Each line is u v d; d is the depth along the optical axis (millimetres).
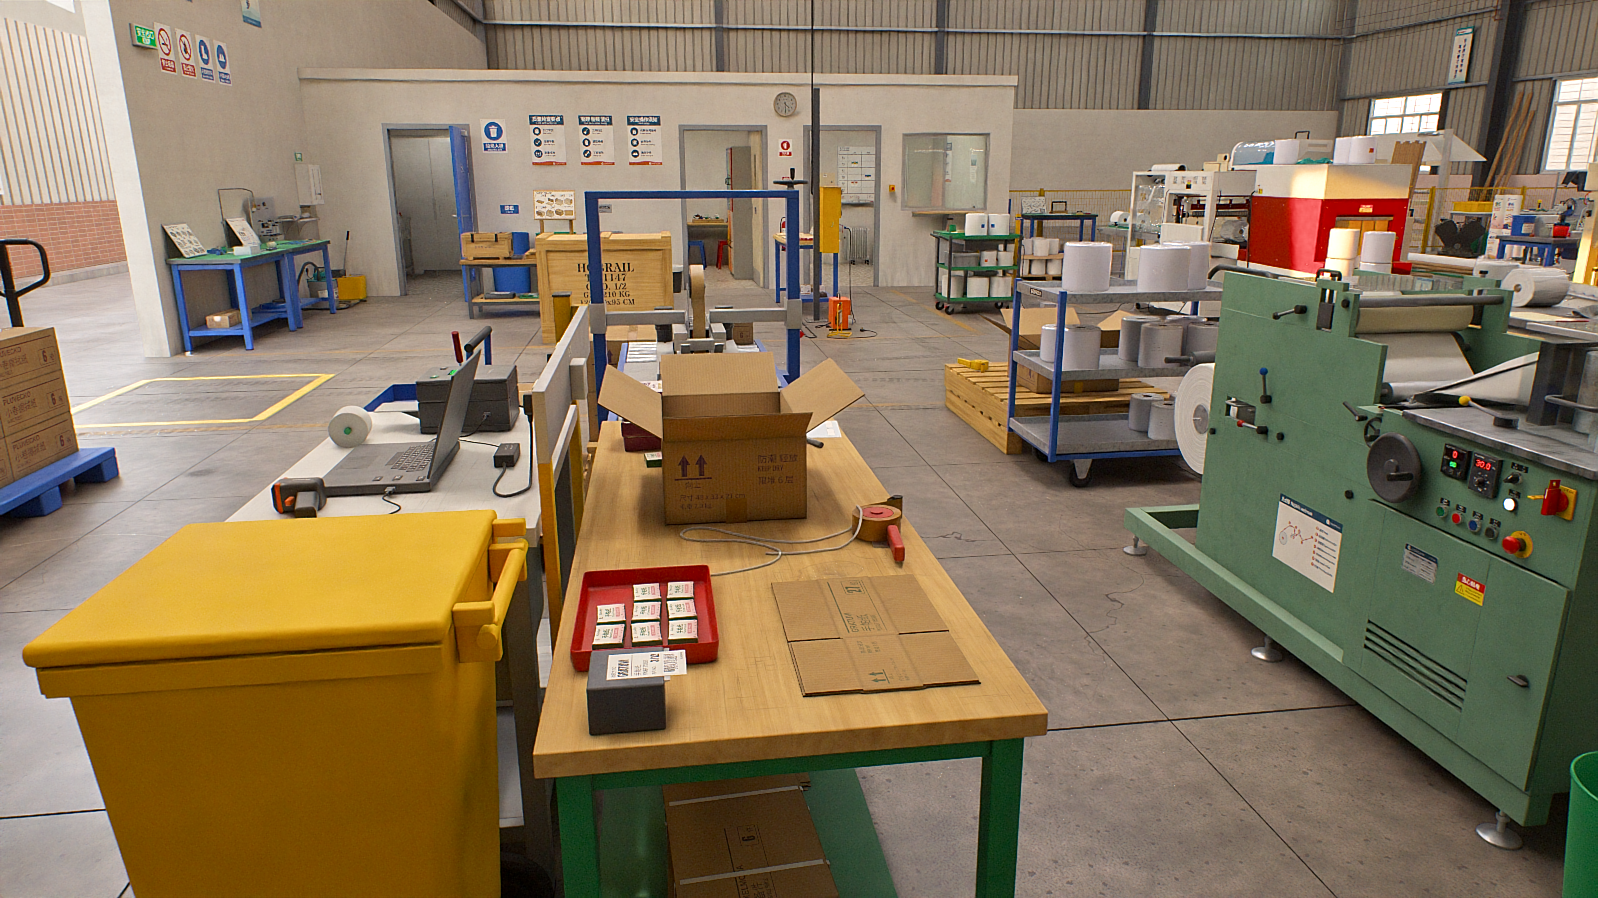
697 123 12715
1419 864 2233
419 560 1557
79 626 1333
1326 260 7561
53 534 4311
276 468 5269
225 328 8860
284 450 5612
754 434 2218
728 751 1427
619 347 5105
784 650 1682
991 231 10934
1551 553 2116
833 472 2681
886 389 7144
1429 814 2407
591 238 3907
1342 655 2770
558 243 8906
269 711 1359
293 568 1527
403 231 14090
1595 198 8059
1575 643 2102
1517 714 2202
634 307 9171
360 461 2241
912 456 5456
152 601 1410
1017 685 1565
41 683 1300
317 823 1423
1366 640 2674
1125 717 2839
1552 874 2200
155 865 1407
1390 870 2214
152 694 1327
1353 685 2751
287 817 1413
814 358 8346
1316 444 2945
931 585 1945
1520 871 2210
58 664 1286
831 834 2059
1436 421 2390
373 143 12232
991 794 1541
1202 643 3283
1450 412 2469
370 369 7933
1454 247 17556
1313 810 2423
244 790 1390
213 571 1516
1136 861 2246
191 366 8080
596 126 12544
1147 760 2631
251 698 1349
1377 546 2615
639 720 1432
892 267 13564
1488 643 2272
